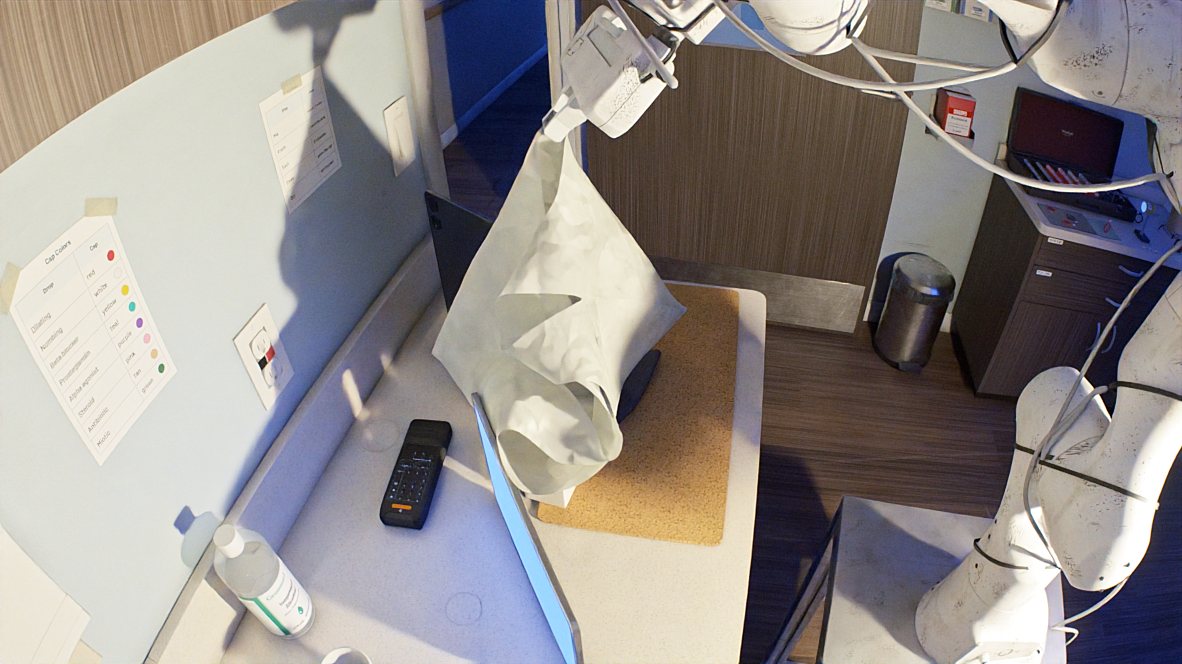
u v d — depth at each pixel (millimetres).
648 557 709
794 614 1067
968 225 2057
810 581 982
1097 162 1684
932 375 2169
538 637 634
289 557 705
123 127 430
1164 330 359
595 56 500
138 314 488
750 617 1518
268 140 646
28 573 272
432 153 1047
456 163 3702
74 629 308
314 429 786
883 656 674
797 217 2105
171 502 544
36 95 125
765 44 419
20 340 346
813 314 2333
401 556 714
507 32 4617
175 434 551
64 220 382
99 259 430
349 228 854
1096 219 1534
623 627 640
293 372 755
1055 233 1486
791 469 1892
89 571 418
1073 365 1761
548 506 766
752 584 1596
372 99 851
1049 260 1568
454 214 852
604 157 2168
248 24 562
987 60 1659
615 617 650
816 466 1893
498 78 4609
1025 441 528
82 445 422
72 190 385
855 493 1799
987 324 1913
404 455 809
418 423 851
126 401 479
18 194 325
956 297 2258
